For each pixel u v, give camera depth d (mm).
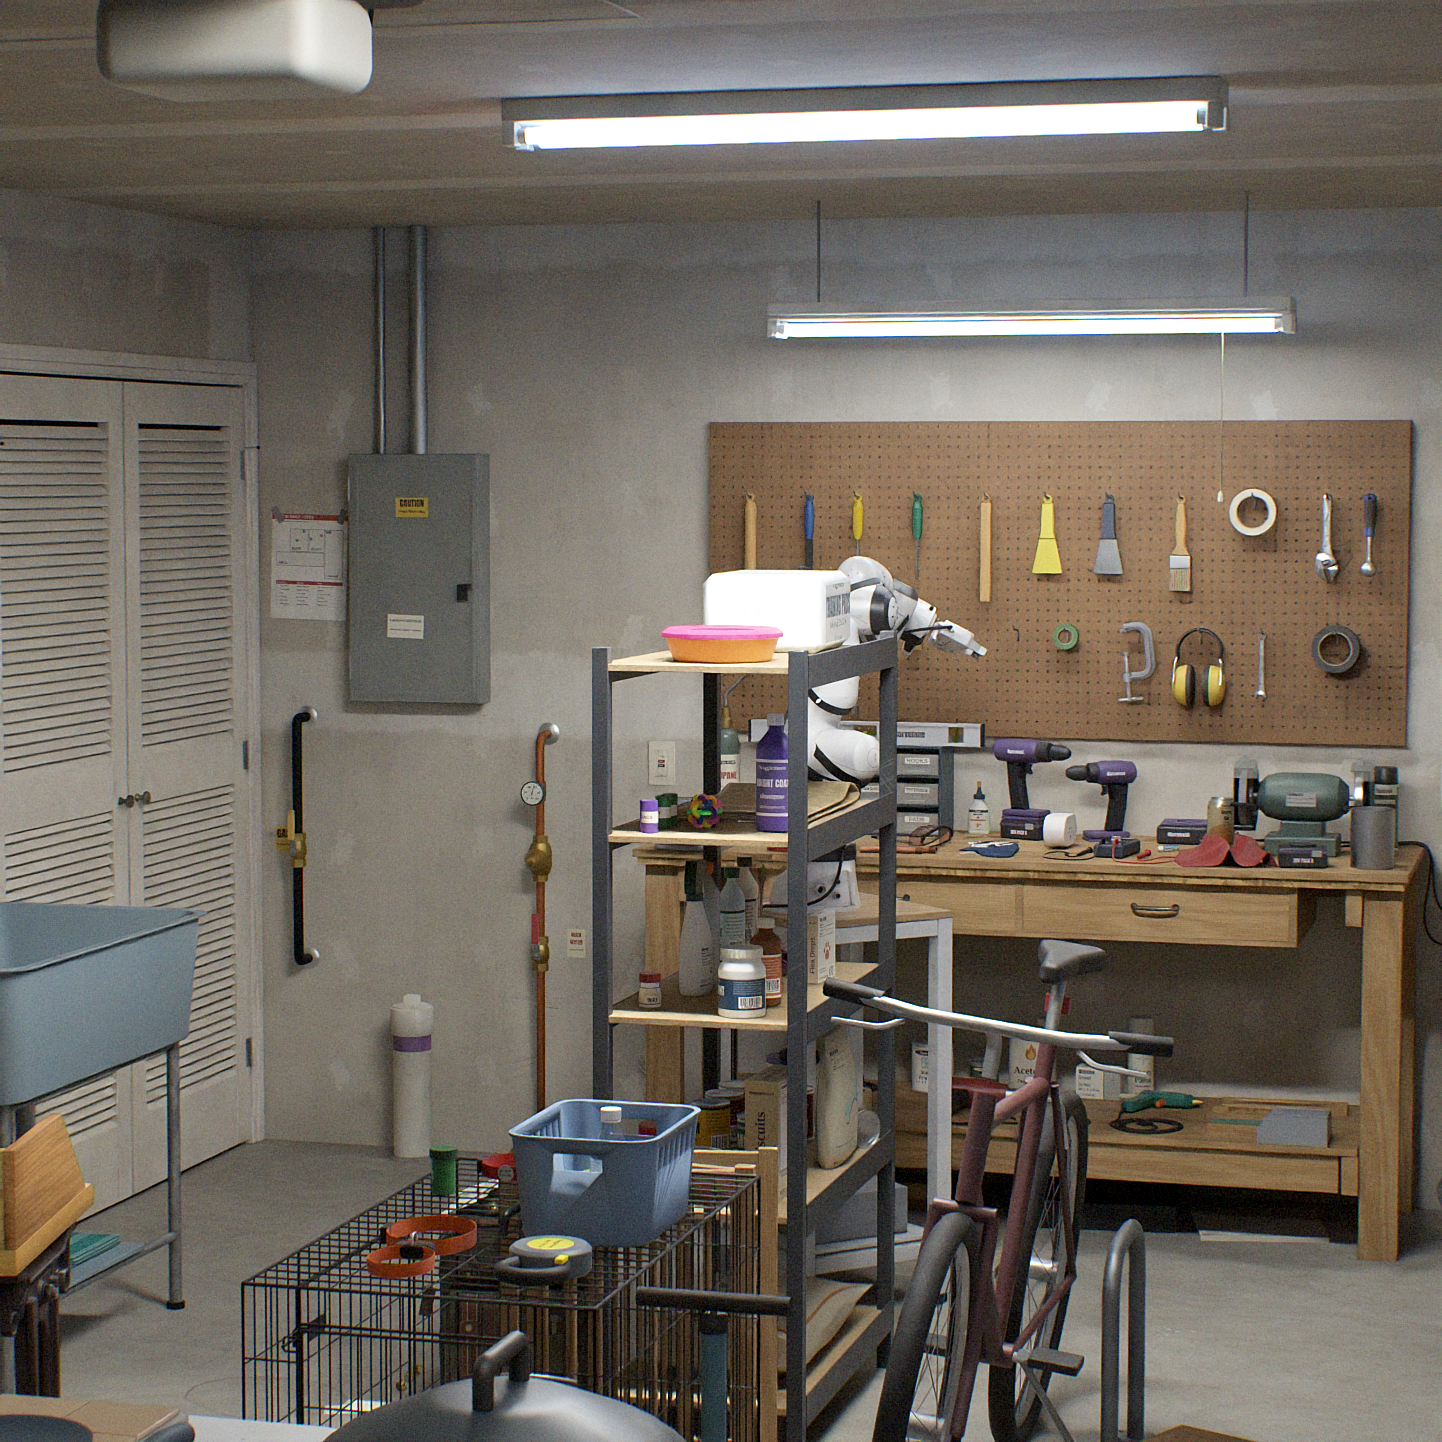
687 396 8362
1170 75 5221
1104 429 8052
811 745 7048
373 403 8596
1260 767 8033
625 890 8503
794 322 8272
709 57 4997
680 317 8352
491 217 8184
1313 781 7694
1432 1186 7992
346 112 5774
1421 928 7955
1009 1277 5638
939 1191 7069
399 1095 8537
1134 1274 6067
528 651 8528
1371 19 4569
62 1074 6429
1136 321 7446
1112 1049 5068
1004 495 8132
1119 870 7520
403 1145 8541
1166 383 8029
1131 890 7562
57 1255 4563
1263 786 7729
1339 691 7942
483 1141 8660
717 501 8334
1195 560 8014
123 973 6653
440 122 5939
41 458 7549
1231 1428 6171
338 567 8655
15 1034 6240
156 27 2924
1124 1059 8177
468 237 8492
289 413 8662
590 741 8500
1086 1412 6275
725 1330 4728
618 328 8399
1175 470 8012
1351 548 7910
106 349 7845
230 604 8579
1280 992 8059
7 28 4675
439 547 8472
